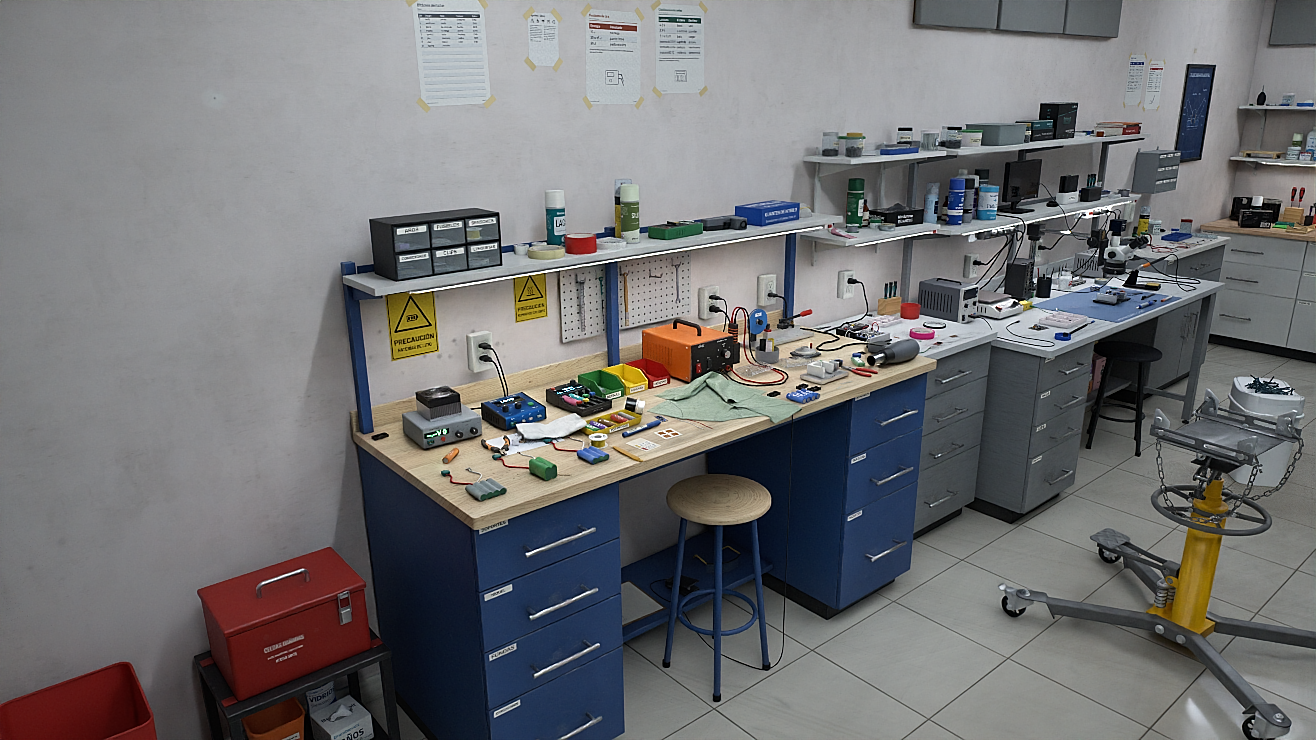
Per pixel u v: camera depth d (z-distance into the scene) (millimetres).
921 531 3711
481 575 2055
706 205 3184
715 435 2428
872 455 2984
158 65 2004
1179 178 5861
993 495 3833
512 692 2196
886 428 3002
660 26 2877
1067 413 3790
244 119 2147
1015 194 4176
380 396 2542
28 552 2055
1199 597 2866
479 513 1998
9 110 1847
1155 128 5449
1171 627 2896
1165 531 3725
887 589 3331
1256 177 6425
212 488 2296
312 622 2186
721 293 3334
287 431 2390
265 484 2384
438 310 2599
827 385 2819
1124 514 3878
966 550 3600
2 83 1829
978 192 4067
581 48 2707
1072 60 4613
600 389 2744
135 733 1968
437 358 2632
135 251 2060
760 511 2610
